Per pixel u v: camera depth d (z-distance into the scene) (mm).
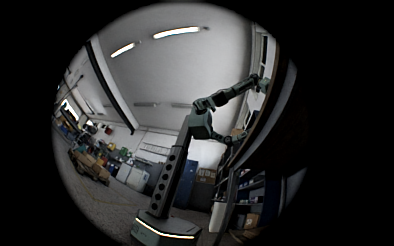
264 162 607
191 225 519
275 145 424
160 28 1593
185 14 1163
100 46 1948
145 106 4310
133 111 4869
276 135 369
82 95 5081
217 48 1797
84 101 5743
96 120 7589
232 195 612
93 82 3706
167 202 627
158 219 494
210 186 3229
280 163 552
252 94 1924
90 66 2784
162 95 3568
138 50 2234
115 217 513
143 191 3084
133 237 283
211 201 2831
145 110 4537
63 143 1352
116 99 3883
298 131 273
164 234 305
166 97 3599
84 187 633
